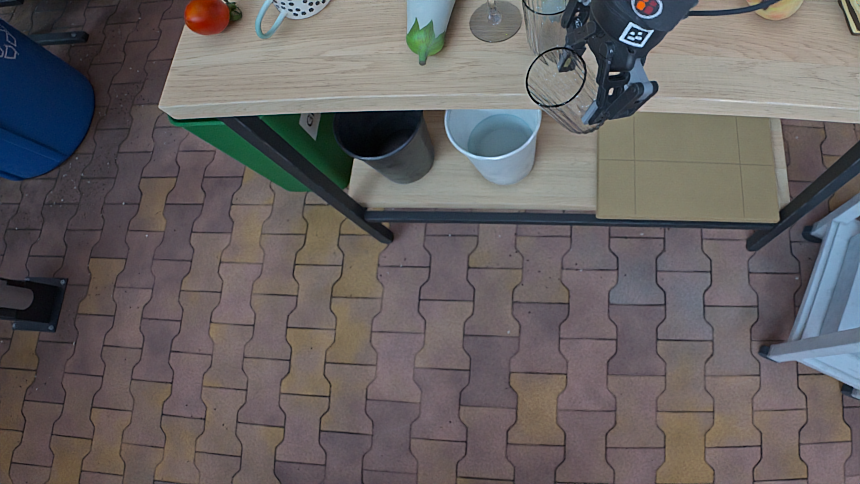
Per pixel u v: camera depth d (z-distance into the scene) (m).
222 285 1.507
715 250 1.530
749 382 1.430
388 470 1.371
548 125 1.328
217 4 0.647
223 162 1.616
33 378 1.426
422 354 1.455
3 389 1.415
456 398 1.423
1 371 1.431
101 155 1.632
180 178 1.603
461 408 1.416
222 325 1.474
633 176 1.265
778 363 1.443
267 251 1.535
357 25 0.689
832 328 1.184
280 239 1.544
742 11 0.375
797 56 0.672
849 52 0.675
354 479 1.363
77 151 1.638
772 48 0.675
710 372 1.439
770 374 1.435
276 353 1.453
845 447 1.378
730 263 1.519
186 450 1.375
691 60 0.669
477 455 1.383
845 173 0.932
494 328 1.474
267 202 1.577
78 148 1.642
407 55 0.674
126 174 1.611
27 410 1.399
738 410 1.411
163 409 1.406
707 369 1.441
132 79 1.714
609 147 1.285
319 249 1.536
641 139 1.291
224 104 0.662
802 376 1.433
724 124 1.302
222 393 1.421
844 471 1.361
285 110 0.686
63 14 1.809
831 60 0.671
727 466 1.372
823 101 0.654
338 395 1.423
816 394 1.419
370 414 1.411
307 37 0.685
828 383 1.426
